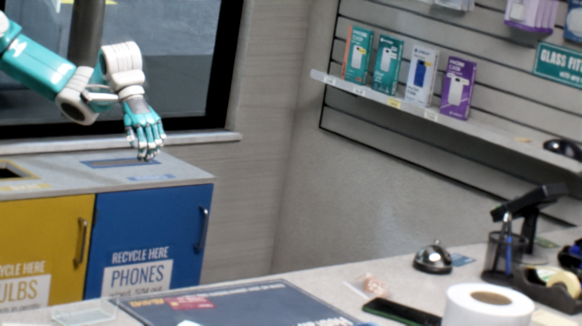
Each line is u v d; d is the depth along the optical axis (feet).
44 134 13.772
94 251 12.905
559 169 12.896
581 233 11.058
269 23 15.143
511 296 8.237
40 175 12.840
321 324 8.311
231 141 15.154
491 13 13.518
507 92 13.405
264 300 8.581
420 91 13.900
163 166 13.767
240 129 15.201
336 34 15.094
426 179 14.203
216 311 8.281
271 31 15.187
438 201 14.079
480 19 13.619
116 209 12.967
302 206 15.556
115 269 13.107
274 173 15.670
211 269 15.368
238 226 15.490
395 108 14.446
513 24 12.898
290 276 9.120
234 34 15.079
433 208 14.127
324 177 15.301
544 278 9.776
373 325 7.986
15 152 13.318
